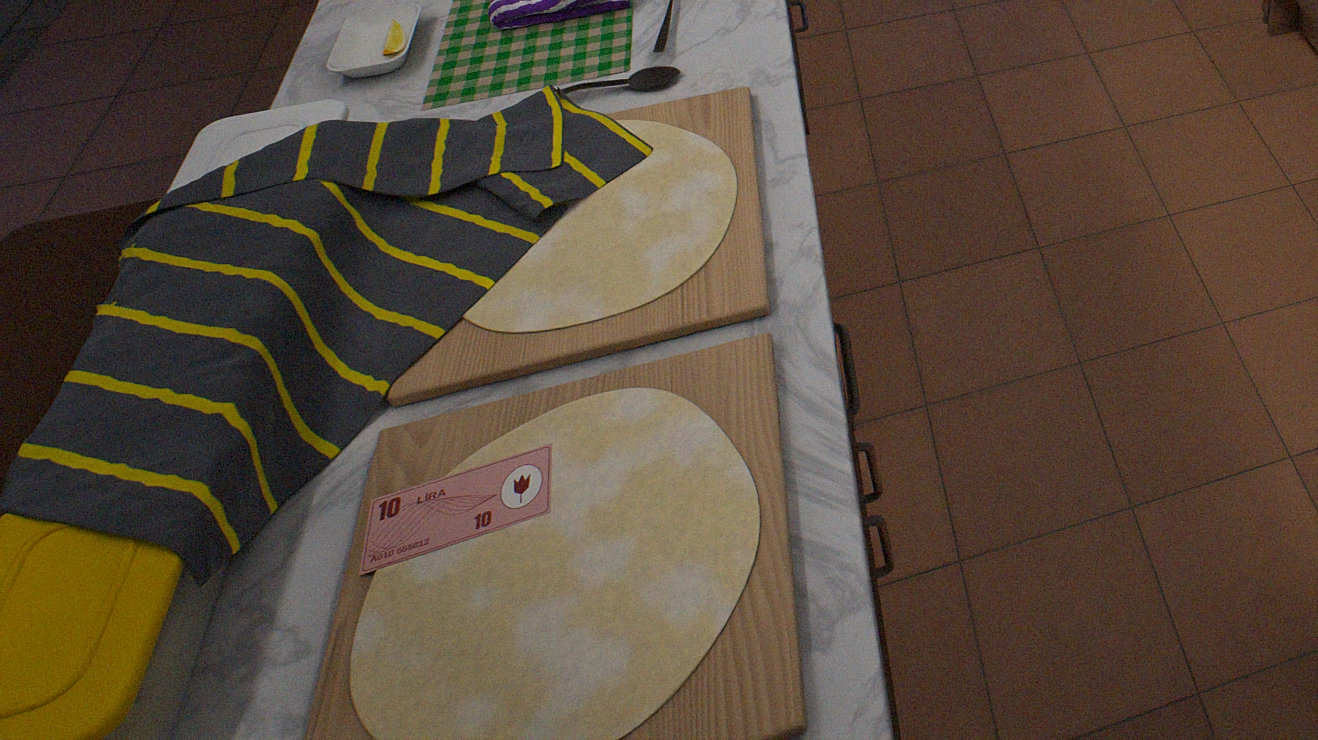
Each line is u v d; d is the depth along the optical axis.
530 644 0.776
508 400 0.941
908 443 1.925
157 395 0.862
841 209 2.384
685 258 1.066
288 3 3.031
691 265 1.059
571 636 0.780
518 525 0.847
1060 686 1.604
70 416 0.847
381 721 0.736
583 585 0.809
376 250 1.070
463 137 1.190
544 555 0.828
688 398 0.942
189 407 0.854
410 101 1.289
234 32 2.923
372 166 1.115
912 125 2.606
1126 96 2.688
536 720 0.736
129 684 0.697
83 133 2.599
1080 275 2.231
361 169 1.104
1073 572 1.739
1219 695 1.593
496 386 0.971
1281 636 1.659
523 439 0.907
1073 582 1.726
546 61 1.348
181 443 0.832
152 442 0.832
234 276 0.959
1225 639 1.656
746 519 0.850
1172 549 1.768
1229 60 2.801
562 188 1.134
